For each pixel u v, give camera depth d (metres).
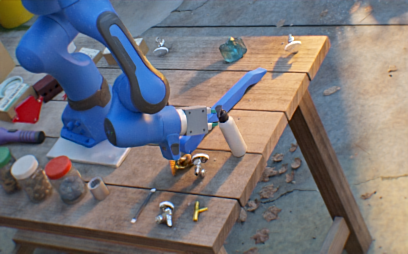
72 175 2.846
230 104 2.766
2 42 3.596
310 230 3.468
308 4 4.483
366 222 3.393
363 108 3.823
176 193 2.609
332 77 4.035
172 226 2.522
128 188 2.703
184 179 2.638
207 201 2.539
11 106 3.151
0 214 2.847
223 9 4.734
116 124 2.445
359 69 4.004
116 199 2.689
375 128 3.715
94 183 2.720
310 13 4.425
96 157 2.844
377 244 3.304
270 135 2.631
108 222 2.633
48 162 2.940
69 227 2.694
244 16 4.619
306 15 4.426
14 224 2.837
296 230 3.494
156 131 2.489
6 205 2.867
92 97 2.823
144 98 2.384
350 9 4.324
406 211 3.359
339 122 3.818
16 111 3.072
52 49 2.690
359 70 3.999
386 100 3.804
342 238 3.192
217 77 2.916
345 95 3.921
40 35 2.683
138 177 2.721
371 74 3.952
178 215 2.544
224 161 2.627
